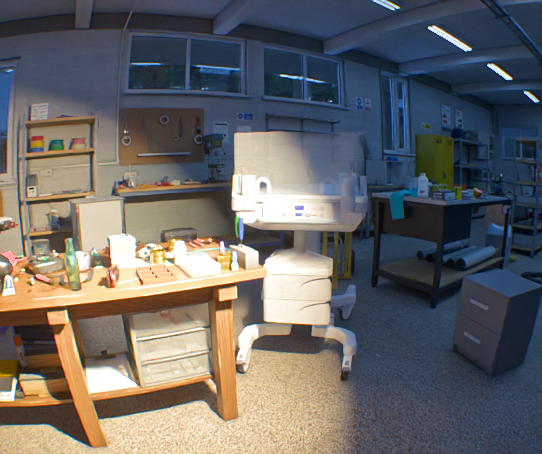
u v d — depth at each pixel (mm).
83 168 3793
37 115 3176
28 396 1048
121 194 3441
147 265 1329
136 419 1345
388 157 6084
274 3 3789
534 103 7040
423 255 3340
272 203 1603
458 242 3693
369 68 5760
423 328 2232
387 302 2766
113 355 1490
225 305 1313
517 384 1359
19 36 3013
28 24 3026
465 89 6763
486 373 1547
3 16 2671
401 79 6321
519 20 2937
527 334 1512
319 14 4099
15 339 1229
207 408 1485
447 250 3381
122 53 3778
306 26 4576
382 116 6008
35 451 958
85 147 3534
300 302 1710
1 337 1866
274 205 1598
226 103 4580
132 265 1298
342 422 1361
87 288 1039
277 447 1220
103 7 3355
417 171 6656
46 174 3529
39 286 1018
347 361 1674
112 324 2342
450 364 1721
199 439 1257
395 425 1289
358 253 4428
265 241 4364
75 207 2377
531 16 2684
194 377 1384
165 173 4321
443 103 7026
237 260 1345
